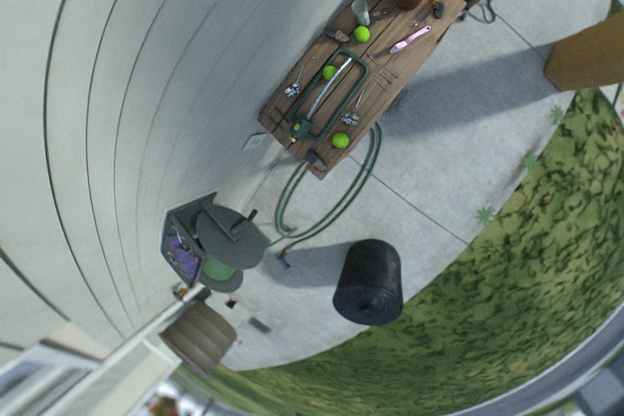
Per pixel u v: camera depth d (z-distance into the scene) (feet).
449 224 4.816
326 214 4.818
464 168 4.898
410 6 2.561
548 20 5.125
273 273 4.684
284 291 4.646
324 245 4.766
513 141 4.937
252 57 1.941
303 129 2.411
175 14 0.912
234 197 3.716
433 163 4.903
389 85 2.692
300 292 4.655
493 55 5.053
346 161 4.897
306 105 2.673
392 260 4.161
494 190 4.867
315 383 4.154
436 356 4.453
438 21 2.742
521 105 4.987
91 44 0.300
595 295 4.493
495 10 5.122
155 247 1.482
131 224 0.935
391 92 2.687
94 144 0.448
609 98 4.996
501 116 4.970
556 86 4.957
